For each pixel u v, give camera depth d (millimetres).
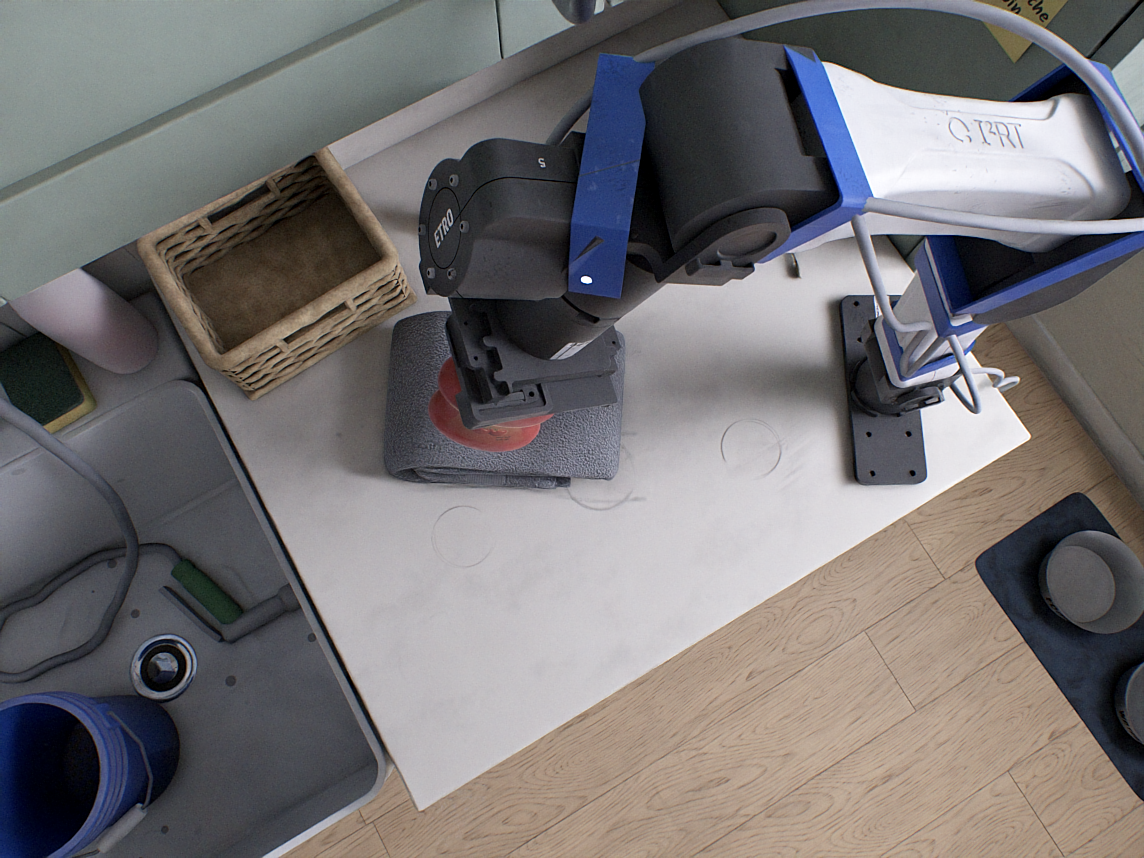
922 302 590
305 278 878
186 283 867
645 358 874
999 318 510
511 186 325
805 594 1717
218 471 1155
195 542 1182
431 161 925
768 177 310
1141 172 377
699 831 1610
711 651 1688
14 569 1090
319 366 868
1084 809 1627
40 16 262
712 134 316
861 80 348
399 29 338
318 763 1115
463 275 341
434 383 805
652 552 828
